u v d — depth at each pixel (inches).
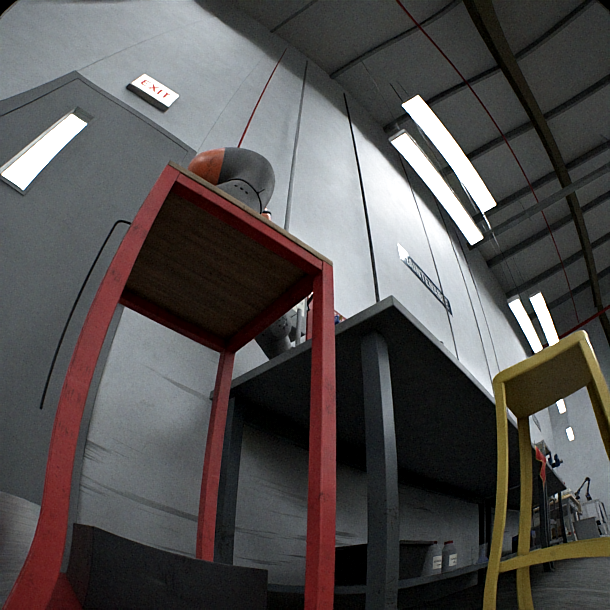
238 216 25.41
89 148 51.98
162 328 52.95
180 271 30.76
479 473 82.94
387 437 33.26
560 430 364.59
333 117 170.10
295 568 50.34
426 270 164.48
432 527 83.98
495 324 254.28
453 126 253.52
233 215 25.25
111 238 50.92
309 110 147.70
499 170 278.52
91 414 38.83
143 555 13.20
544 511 85.66
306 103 150.15
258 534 49.19
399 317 38.77
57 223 43.48
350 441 63.57
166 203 25.54
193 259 29.75
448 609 46.63
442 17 176.21
